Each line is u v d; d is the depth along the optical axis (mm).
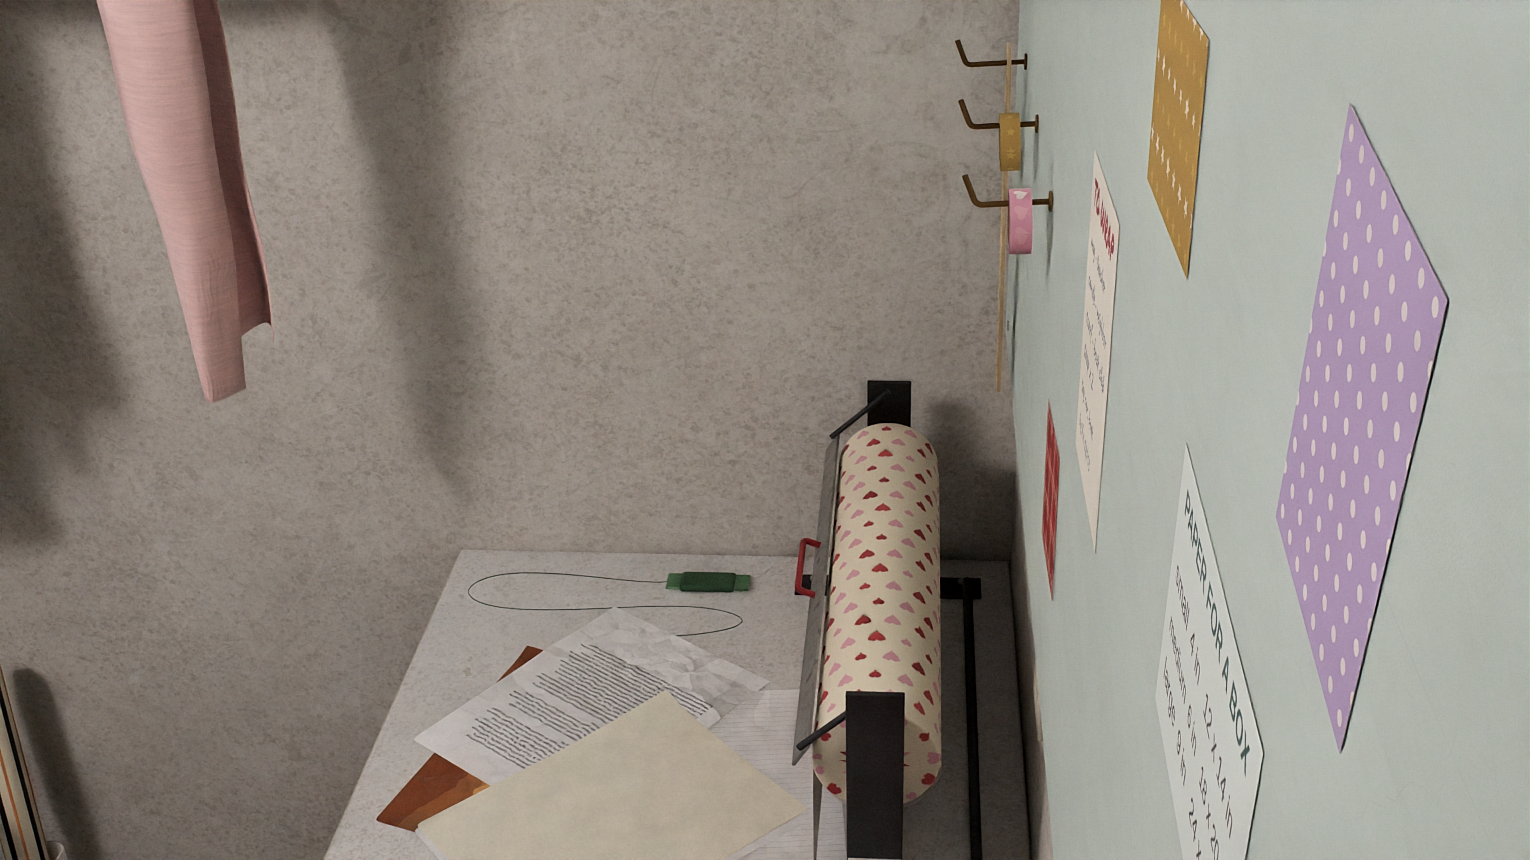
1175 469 565
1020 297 1422
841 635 1368
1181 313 557
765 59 1569
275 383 1789
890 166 1613
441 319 1735
